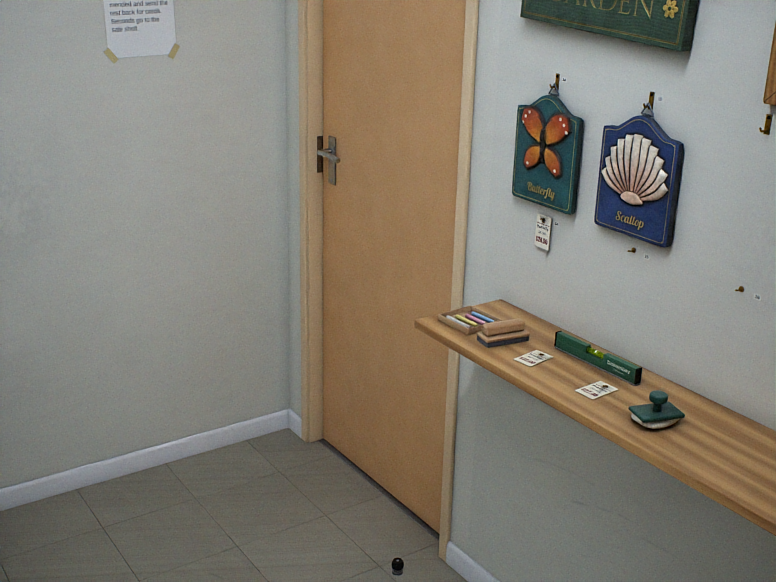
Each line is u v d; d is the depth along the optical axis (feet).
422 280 9.239
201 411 11.112
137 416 10.664
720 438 5.920
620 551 7.400
